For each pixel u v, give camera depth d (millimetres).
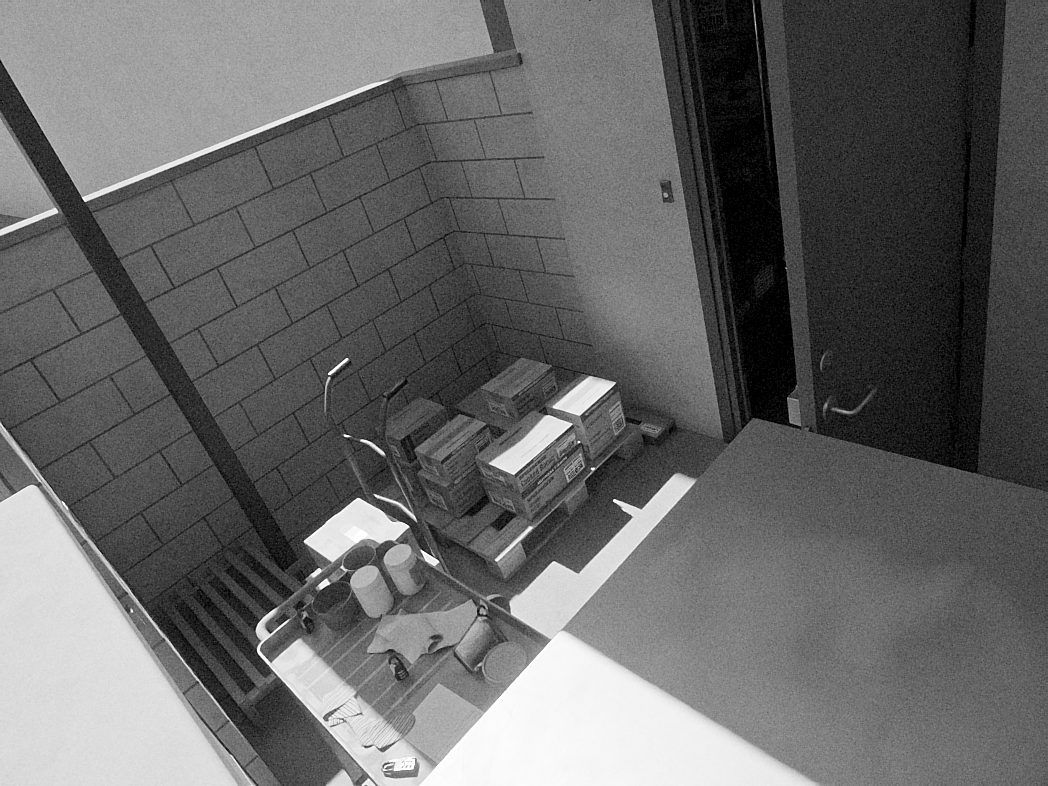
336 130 3378
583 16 2640
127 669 442
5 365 2644
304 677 1776
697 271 2900
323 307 3508
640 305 3258
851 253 1686
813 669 686
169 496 3160
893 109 1663
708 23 3316
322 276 3472
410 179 3714
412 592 1909
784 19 1309
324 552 2421
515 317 4010
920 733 610
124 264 2858
